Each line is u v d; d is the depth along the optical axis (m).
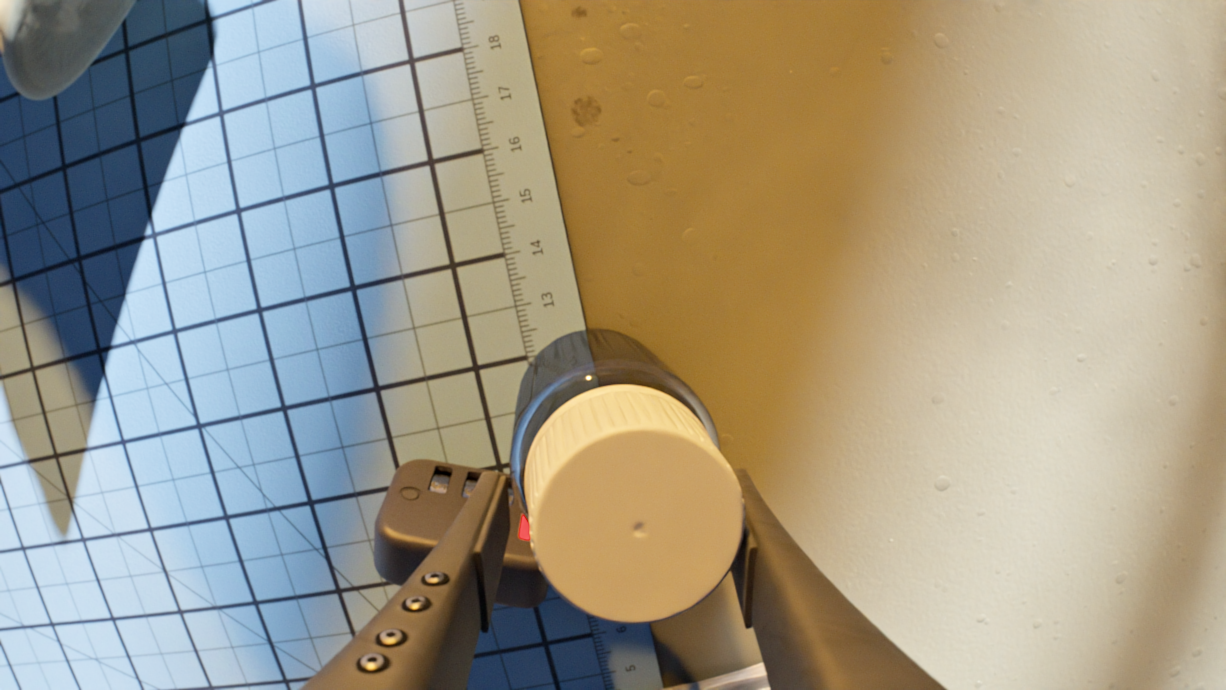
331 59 0.175
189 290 0.179
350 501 0.189
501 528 0.123
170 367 0.181
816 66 0.185
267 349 0.182
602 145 0.184
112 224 0.176
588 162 0.184
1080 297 0.197
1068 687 0.214
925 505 0.201
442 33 0.176
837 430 0.197
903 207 0.191
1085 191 0.193
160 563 0.187
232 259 0.179
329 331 0.183
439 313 0.184
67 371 0.179
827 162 0.188
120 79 0.171
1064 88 0.189
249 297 0.181
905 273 0.193
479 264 0.183
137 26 0.169
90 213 0.175
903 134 0.188
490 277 0.184
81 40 0.135
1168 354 0.201
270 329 0.182
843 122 0.187
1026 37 0.187
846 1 0.183
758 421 0.195
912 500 0.201
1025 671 0.212
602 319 0.189
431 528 0.161
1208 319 0.201
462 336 0.185
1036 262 0.195
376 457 0.188
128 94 0.172
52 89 0.134
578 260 0.187
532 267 0.184
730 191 0.187
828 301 0.192
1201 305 0.200
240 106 0.175
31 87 0.129
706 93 0.184
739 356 0.193
